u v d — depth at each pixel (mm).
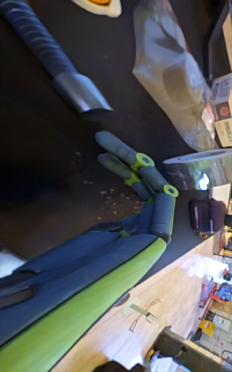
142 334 1721
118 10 108
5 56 72
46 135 90
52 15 82
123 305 1326
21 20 66
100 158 87
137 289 1460
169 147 201
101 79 111
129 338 1509
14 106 77
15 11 64
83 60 99
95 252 65
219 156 141
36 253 98
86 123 108
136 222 110
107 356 1277
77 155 107
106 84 114
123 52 121
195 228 325
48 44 73
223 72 314
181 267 2371
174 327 2661
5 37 71
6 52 72
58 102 92
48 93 87
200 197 345
